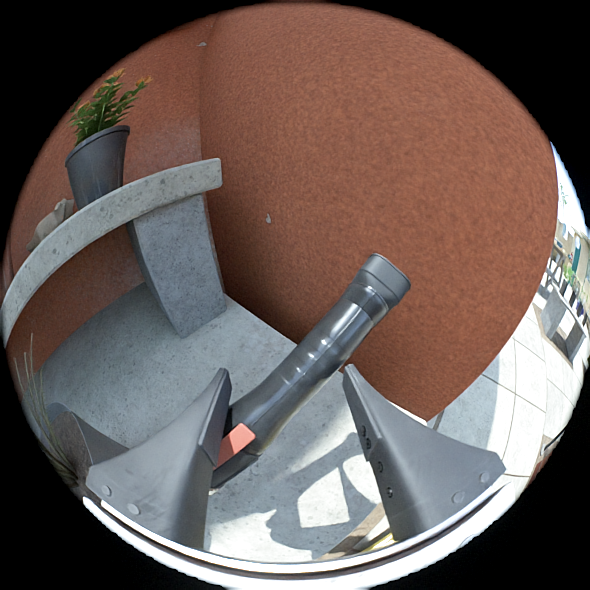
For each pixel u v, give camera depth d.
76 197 0.159
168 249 0.278
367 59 0.123
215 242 0.685
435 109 0.131
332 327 0.096
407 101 0.149
